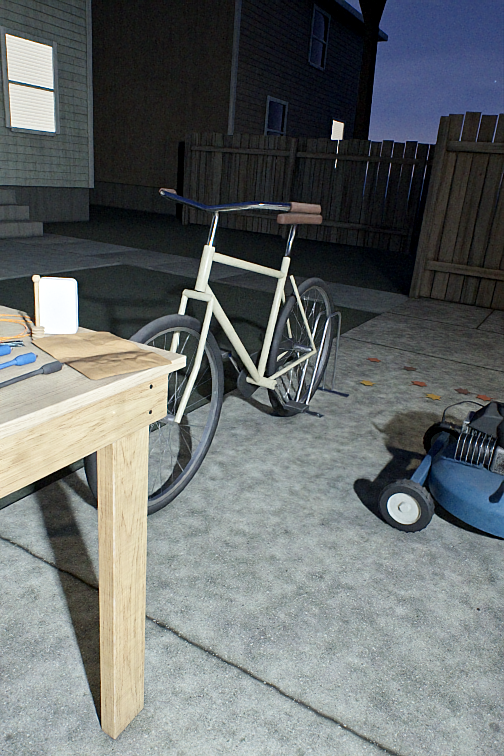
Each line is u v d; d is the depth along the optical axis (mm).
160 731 1154
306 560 1709
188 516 1876
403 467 2327
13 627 1378
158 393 911
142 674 1162
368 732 1190
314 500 2033
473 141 5393
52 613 1430
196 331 1823
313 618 1486
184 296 1822
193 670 1301
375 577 1661
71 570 1585
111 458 914
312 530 1858
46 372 782
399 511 1886
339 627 1463
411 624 1494
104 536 976
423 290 5989
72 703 1198
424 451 2484
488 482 1850
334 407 2884
